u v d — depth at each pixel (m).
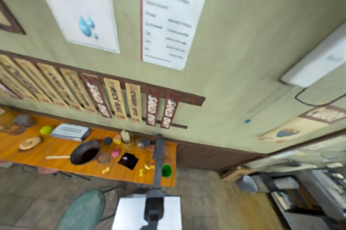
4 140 0.534
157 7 0.221
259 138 0.645
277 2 0.198
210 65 0.317
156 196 0.396
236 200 1.271
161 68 0.340
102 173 0.545
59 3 0.224
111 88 0.397
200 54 0.295
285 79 0.302
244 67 0.310
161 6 0.219
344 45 0.208
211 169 1.467
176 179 1.321
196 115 0.519
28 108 0.623
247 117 0.497
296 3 0.195
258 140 0.677
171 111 0.472
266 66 0.300
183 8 0.219
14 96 0.476
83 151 0.590
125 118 0.548
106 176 0.539
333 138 0.549
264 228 1.095
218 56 0.294
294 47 0.255
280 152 0.766
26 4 0.231
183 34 0.258
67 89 0.419
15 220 0.745
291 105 0.410
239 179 1.427
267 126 0.542
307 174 1.022
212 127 0.593
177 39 0.268
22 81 0.404
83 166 0.546
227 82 0.358
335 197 0.839
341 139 0.579
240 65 0.307
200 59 0.306
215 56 0.295
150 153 0.679
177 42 0.274
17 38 0.294
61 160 0.539
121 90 0.431
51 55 0.330
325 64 0.242
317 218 0.911
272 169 1.293
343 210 0.779
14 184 0.896
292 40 0.244
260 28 0.233
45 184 0.957
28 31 0.277
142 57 0.312
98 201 0.634
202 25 0.242
